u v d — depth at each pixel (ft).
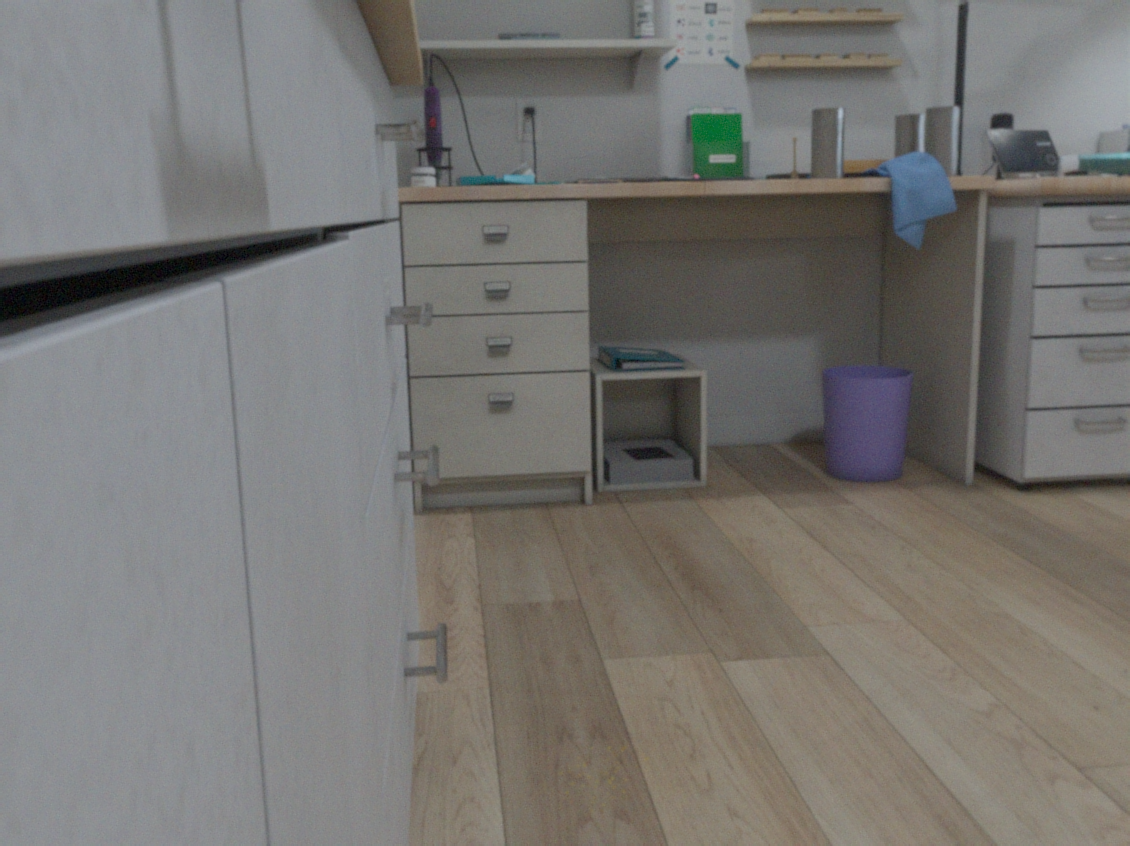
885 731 4.815
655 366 8.966
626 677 5.426
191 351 0.802
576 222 8.129
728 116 9.712
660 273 10.245
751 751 4.664
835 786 4.370
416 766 4.602
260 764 1.005
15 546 0.467
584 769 4.546
